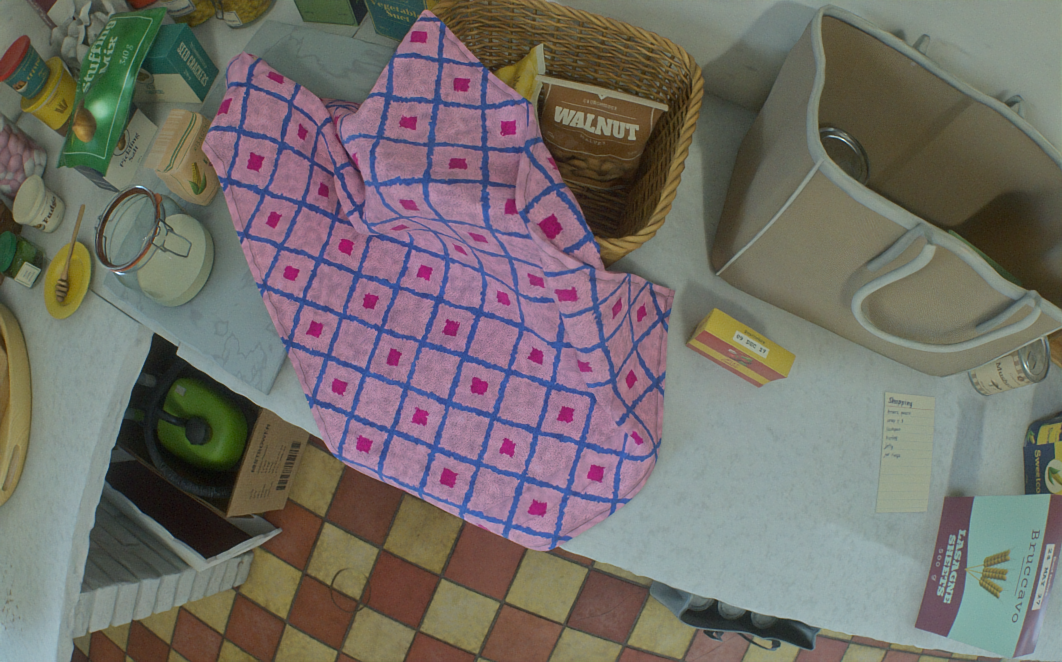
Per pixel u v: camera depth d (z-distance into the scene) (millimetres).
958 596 458
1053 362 592
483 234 499
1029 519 382
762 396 588
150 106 683
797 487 564
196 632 1204
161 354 1336
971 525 481
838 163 528
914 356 540
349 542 1280
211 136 451
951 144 475
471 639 1228
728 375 593
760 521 557
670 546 553
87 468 562
